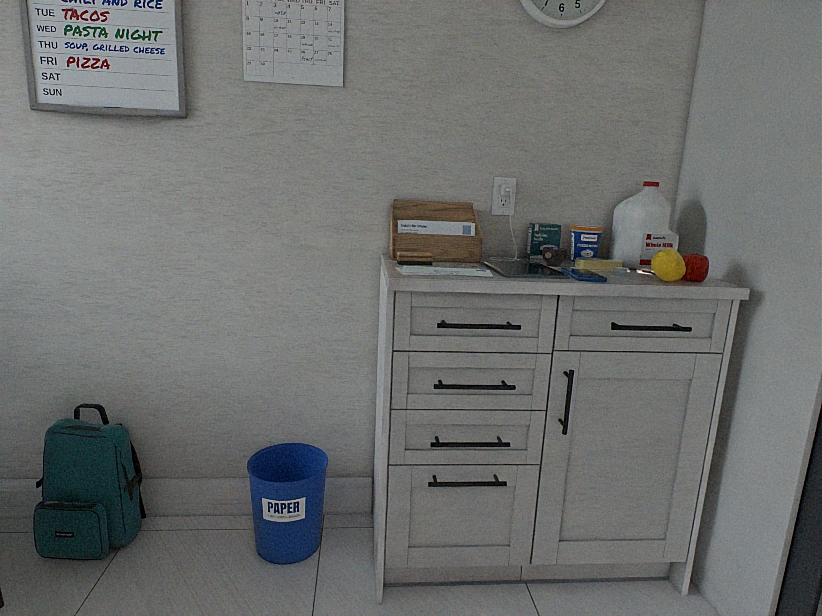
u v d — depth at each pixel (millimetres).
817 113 1179
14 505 1724
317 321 1692
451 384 1285
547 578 1548
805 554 1213
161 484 1755
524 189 1656
